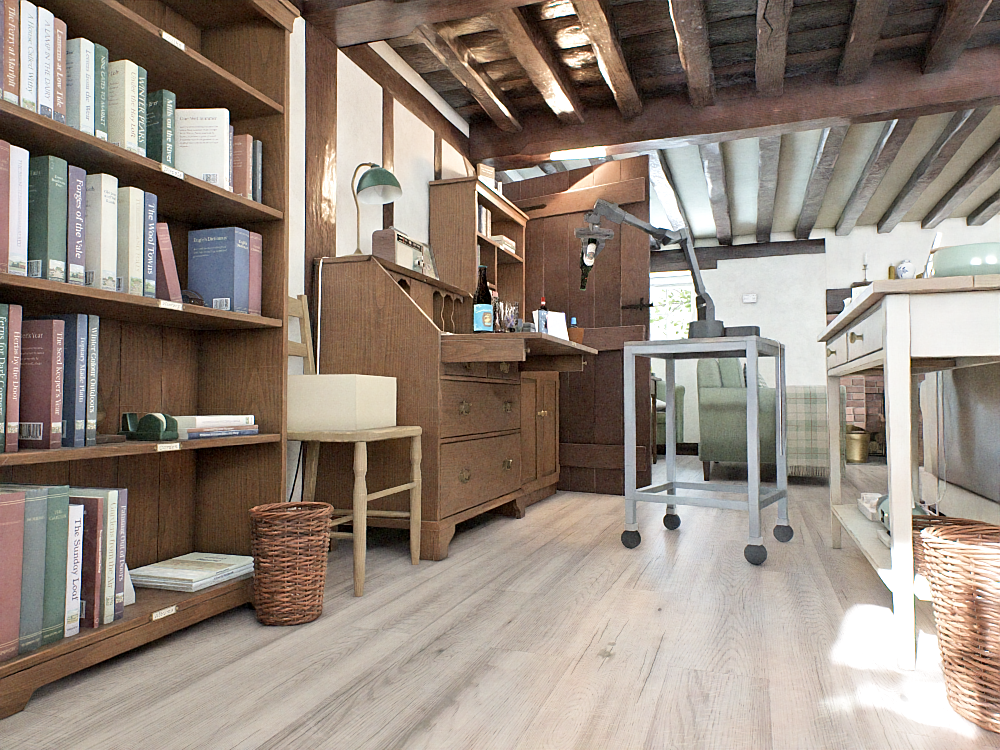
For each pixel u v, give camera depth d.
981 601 1.171
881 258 6.401
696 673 1.408
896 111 3.425
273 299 1.951
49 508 1.333
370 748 1.107
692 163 4.748
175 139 1.757
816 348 6.547
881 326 1.529
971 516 2.218
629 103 3.581
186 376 1.985
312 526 1.714
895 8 2.914
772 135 4.028
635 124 3.747
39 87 1.368
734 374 4.825
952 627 1.232
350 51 2.862
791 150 4.510
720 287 6.850
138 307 1.533
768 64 3.195
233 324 1.871
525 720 1.200
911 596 1.441
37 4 1.442
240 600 1.771
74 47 1.467
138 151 1.584
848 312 1.818
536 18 2.957
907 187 5.170
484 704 1.262
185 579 1.679
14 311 1.290
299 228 2.529
